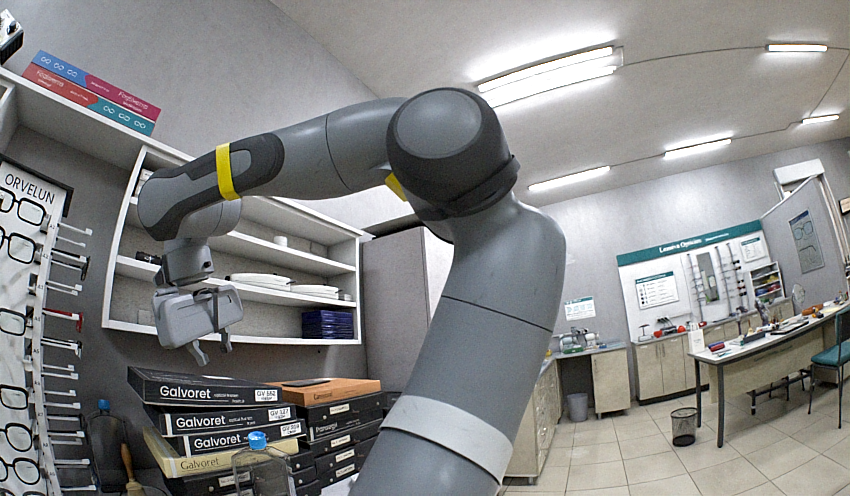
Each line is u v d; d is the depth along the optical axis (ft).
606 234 12.995
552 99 7.591
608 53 5.650
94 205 1.604
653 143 9.422
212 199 0.925
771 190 8.632
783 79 4.406
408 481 0.535
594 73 6.379
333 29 5.031
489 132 0.699
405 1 4.628
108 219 1.751
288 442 1.875
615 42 5.386
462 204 0.734
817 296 4.920
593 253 13.122
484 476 0.582
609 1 4.309
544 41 5.653
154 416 1.181
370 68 6.264
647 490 3.917
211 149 2.999
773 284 7.967
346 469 2.295
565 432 9.089
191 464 1.151
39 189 0.670
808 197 5.089
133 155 1.813
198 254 1.290
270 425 1.807
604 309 12.291
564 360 12.599
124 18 1.556
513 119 8.472
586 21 4.950
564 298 13.323
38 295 0.643
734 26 3.668
